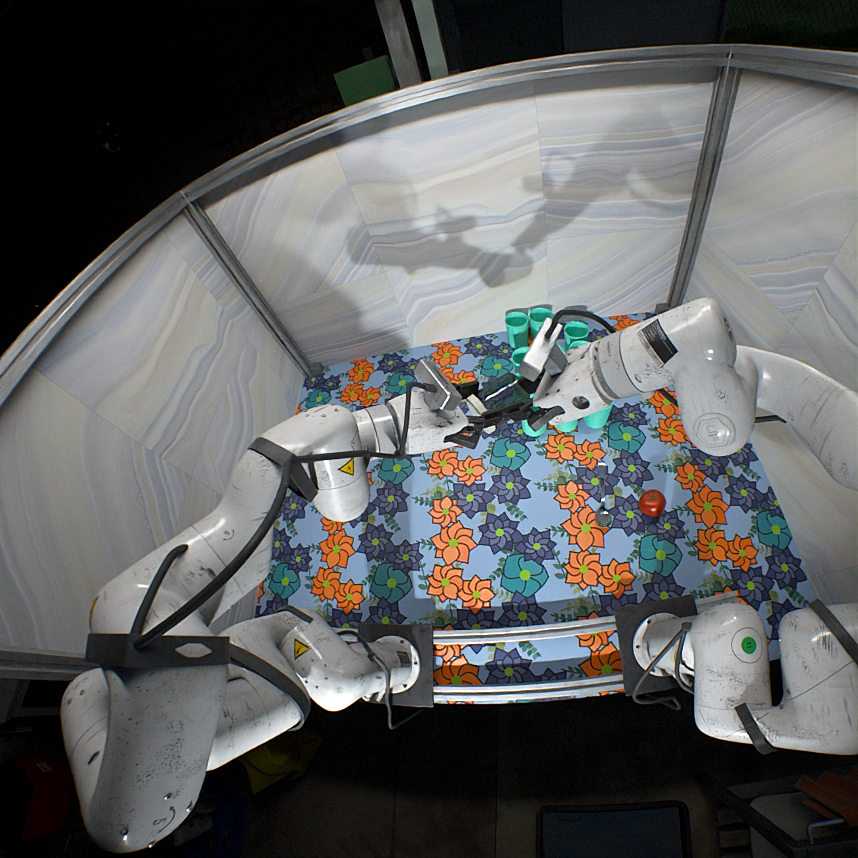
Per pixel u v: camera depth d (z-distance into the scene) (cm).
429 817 97.6
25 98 159.2
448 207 79.8
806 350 49.8
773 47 31.8
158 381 64.7
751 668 27.4
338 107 212.6
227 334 88.7
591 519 75.8
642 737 96.7
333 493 37.8
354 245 88.5
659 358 29.0
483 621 69.9
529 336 111.9
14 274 275.2
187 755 16.2
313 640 43.9
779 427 61.2
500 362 108.7
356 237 86.5
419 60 76.5
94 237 286.8
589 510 77.1
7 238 263.0
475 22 166.0
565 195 75.2
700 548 64.5
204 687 17.8
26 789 65.5
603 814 83.0
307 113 218.0
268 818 104.5
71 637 37.4
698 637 34.3
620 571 67.7
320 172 70.4
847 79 24.2
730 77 43.3
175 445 68.0
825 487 48.3
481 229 85.0
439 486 90.8
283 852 95.2
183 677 16.7
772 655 47.8
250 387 97.3
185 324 73.3
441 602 74.5
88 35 138.1
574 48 173.1
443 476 92.1
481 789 100.6
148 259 61.5
